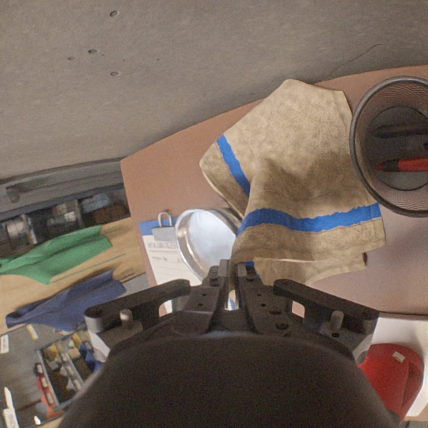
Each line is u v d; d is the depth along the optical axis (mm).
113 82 167
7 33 53
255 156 245
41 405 5505
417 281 174
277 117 218
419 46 112
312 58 177
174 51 143
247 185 260
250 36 136
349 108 185
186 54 152
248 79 225
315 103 187
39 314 1039
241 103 317
